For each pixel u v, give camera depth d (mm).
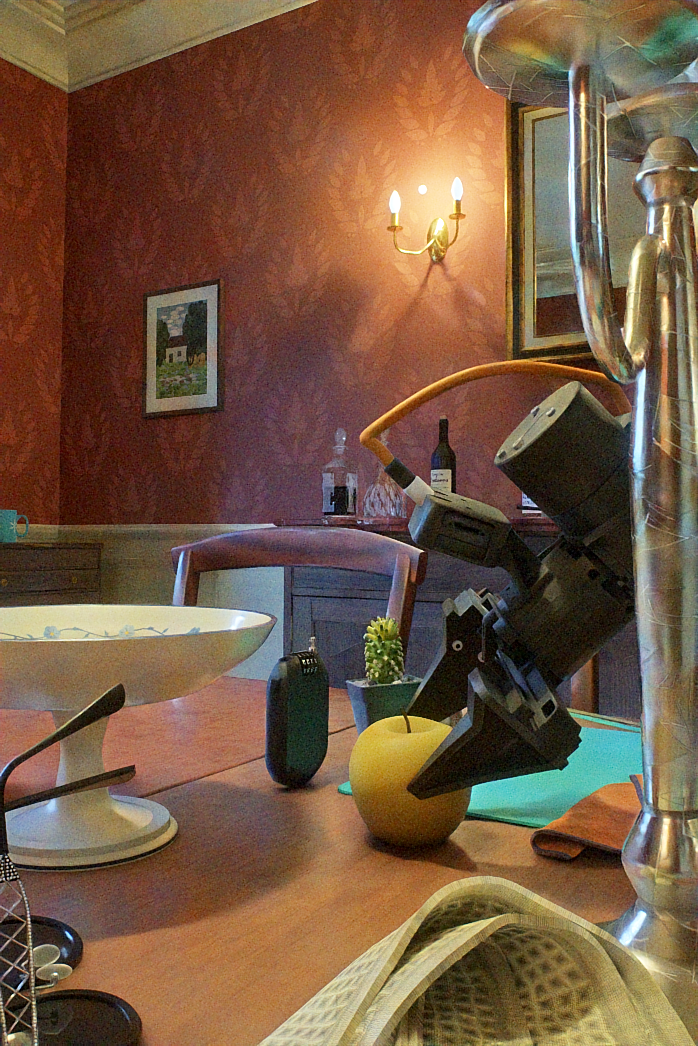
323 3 3140
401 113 2965
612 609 465
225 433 3319
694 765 312
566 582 468
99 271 3689
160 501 3478
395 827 483
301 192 3168
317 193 3132
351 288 3049
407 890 433
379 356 2986
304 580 2455
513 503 2729
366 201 3027
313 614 2438
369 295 3012
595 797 538
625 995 258
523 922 264
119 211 3638
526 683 457
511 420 2739
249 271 3280
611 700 2018
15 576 3023
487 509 484
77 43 3637
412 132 2941
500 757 465
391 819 482
